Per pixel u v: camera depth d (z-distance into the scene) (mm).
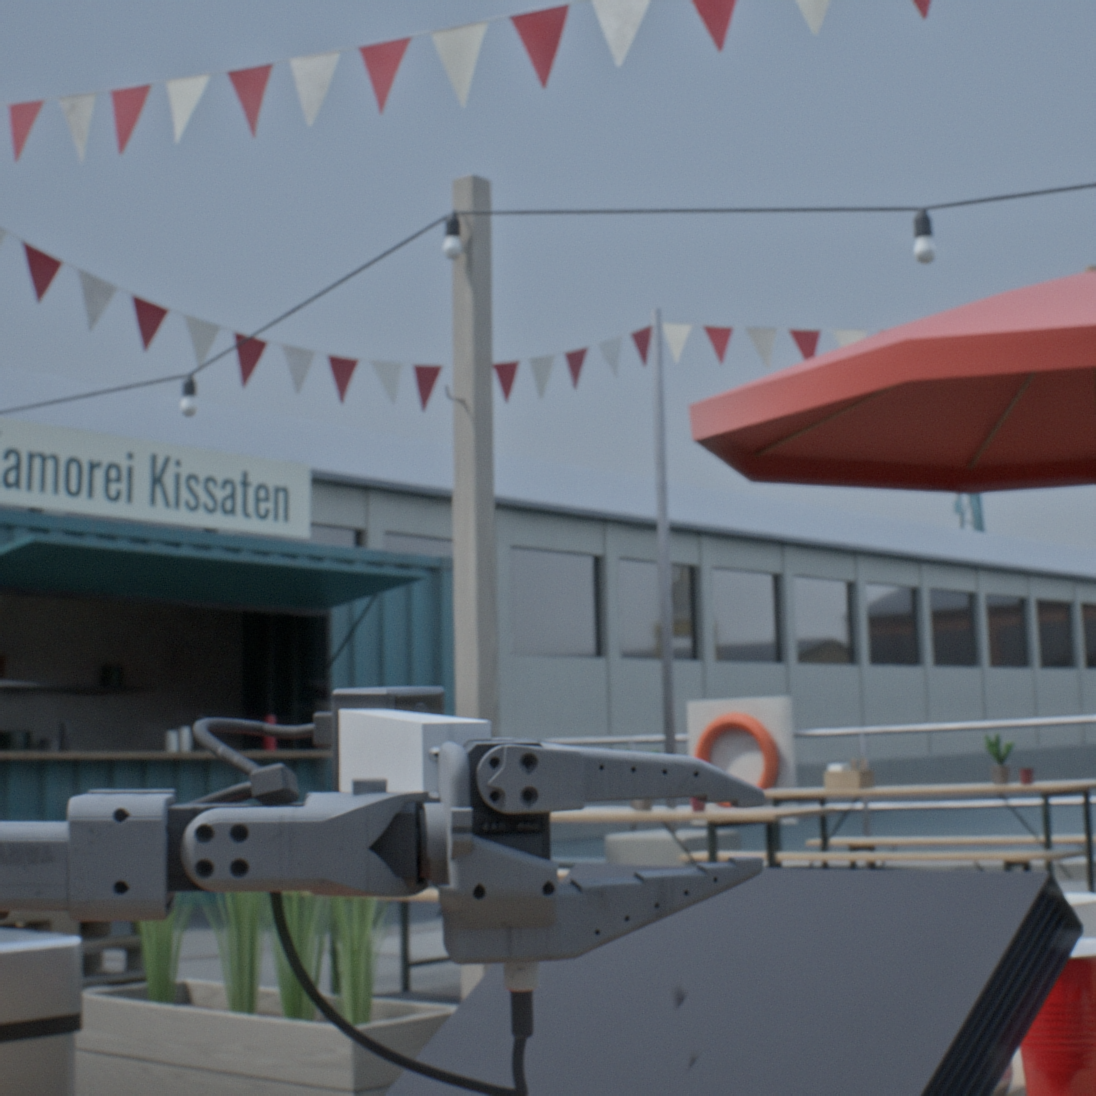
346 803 539
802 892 918
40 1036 1513
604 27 6189
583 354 13187
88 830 516
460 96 6553
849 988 828
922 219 3733
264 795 563
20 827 516
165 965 4464
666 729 13150
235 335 10749
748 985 871
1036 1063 1256
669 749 13109
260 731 661
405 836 548
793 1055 806
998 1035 787
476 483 4338
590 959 963
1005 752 9281
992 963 791
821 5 5749
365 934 4154
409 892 548
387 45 6780
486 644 4269
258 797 563
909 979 812
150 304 10301
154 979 4462
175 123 7346
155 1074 4205
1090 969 1253
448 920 544
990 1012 786
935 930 834
